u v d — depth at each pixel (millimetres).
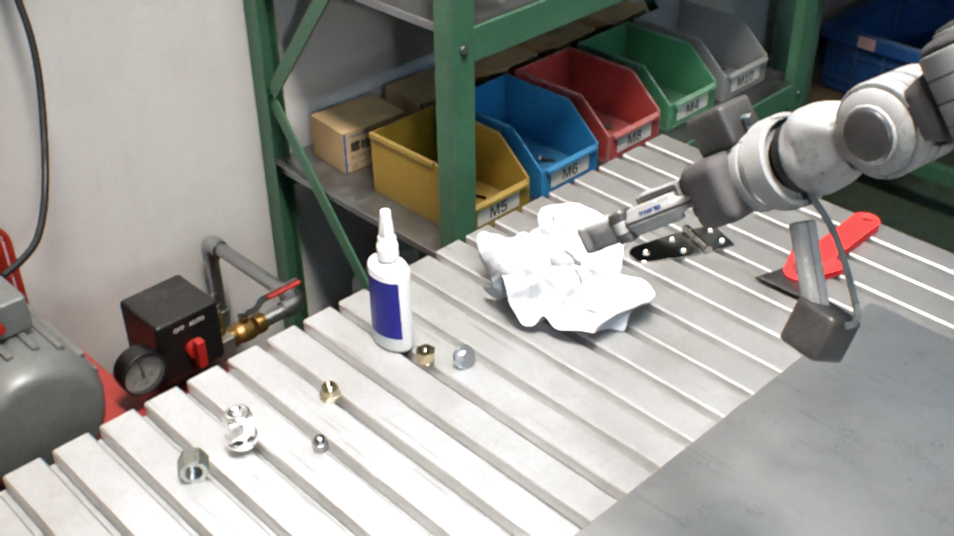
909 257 1029
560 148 1811
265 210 1856
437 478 813
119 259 1688
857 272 1003
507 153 1667
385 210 859
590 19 2118
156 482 796
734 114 552
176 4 1588
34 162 1528
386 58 1916
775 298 972
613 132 1870
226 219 1805
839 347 534
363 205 1692
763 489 758
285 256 1880
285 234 1897
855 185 2847
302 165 1735
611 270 986
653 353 910
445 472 801
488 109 1839
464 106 1424
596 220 631
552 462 808
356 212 1689
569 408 857
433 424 844
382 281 879
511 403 861
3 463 1206
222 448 823
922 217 2717
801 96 2074
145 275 1734
